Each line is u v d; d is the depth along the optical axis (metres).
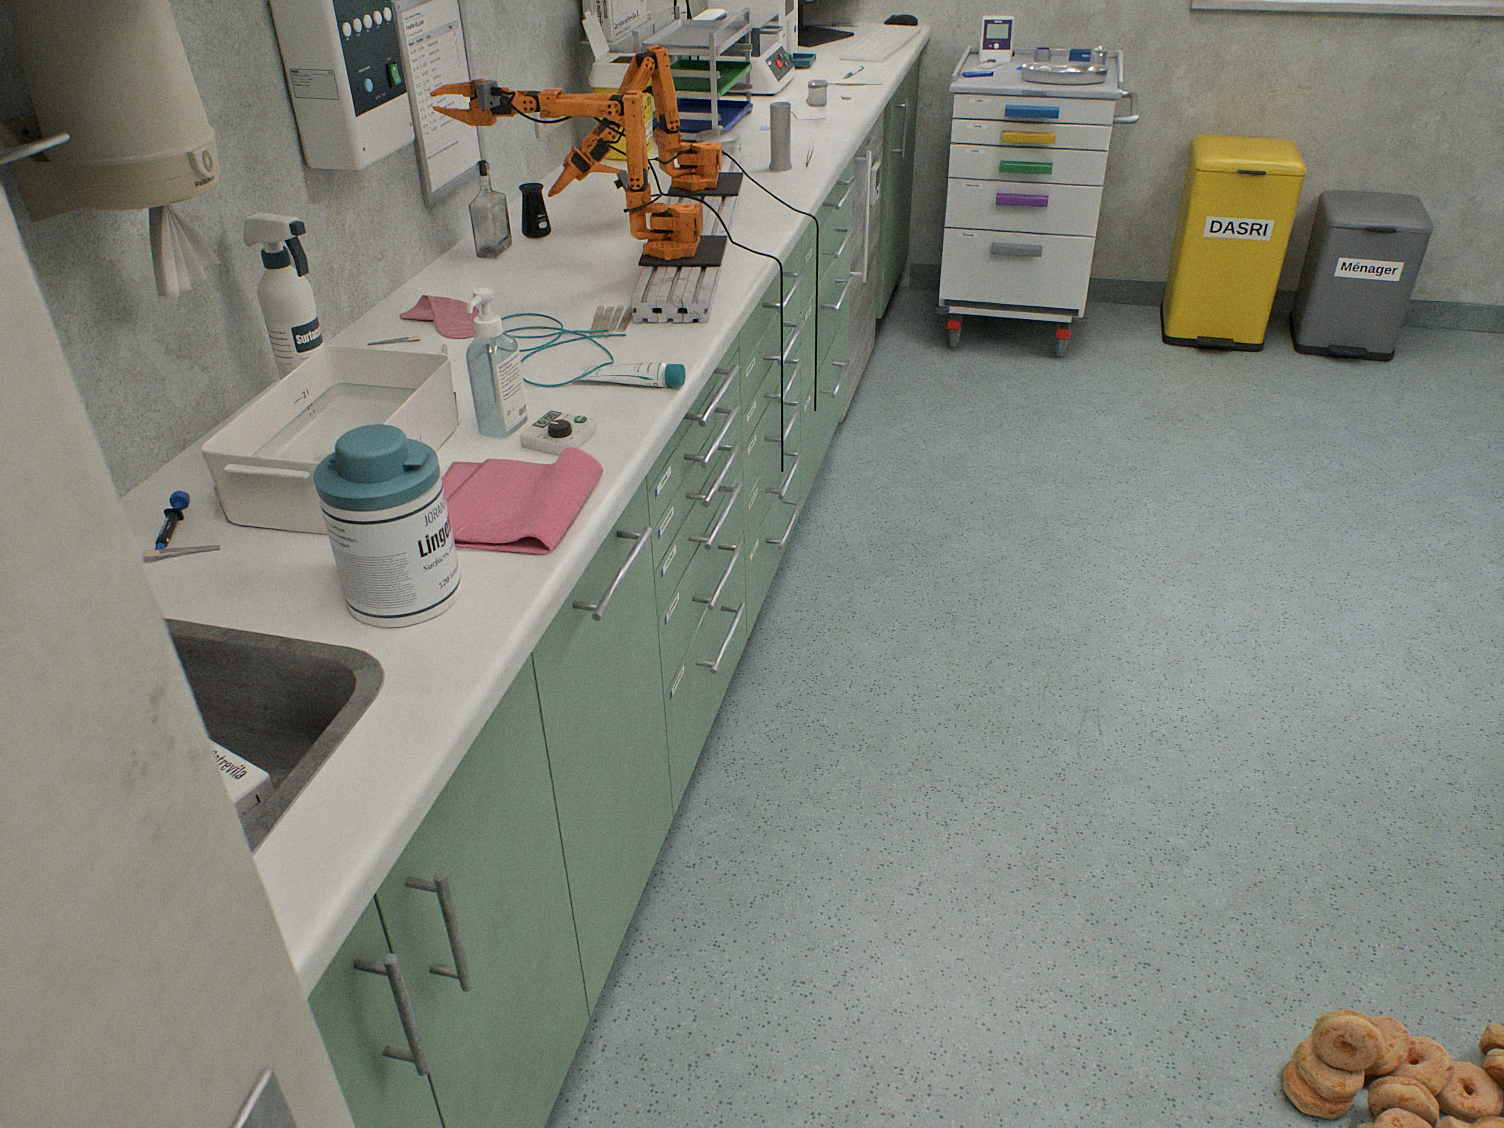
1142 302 4.126
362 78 1.665
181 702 0.477
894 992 1.874
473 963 1.275
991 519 3.011
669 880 2.068
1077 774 2.263
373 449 1.146
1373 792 2.211
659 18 2.749
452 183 2.116
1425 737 2.330
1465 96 3.556
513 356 1.522
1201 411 3.475
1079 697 2.445
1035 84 3.369
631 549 1.519
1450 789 2.214
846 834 2.148
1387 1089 1.639
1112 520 2.998
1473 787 2.217
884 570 2.833
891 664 2.543
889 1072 1.761
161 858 0.473
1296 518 2.991
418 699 1.132
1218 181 3.543
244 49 1.562
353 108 1.655
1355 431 3.359
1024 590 2.757
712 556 2.056
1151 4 3.625
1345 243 3.569
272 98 1.629
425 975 1.164
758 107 2.974
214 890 0.511
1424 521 2.969
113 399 1.418
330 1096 0.632
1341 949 1.926
